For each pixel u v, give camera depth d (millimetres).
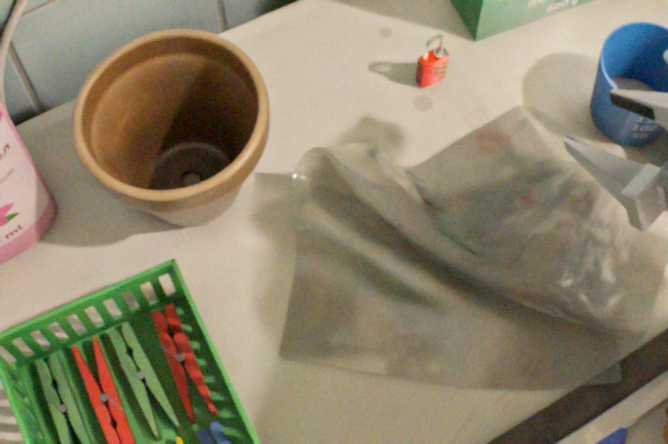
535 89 707
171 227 665
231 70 617
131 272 652
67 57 716
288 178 679
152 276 593
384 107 701
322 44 722
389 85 708
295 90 706
